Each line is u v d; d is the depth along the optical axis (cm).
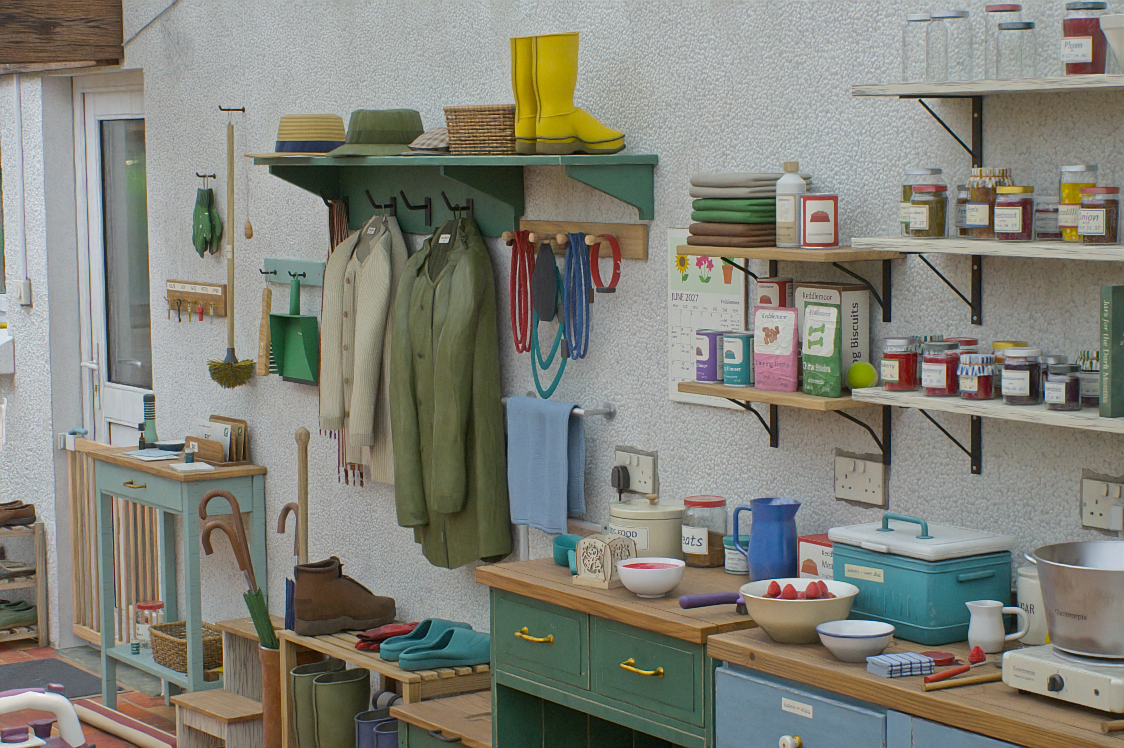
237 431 726.1
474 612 624.0
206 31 735.9
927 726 396.3
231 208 716.5
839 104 489.4
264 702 656.9
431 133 594.4
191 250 755.2
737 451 525.5
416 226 631.9
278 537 716.8
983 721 384.3
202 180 745.2
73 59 779.5
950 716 390.7
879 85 446.3
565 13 570.8
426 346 606.8
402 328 610.0
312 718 631.1
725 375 496.2
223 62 727.4
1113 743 362.2
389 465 634.9
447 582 634.7
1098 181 431.1
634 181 541.7
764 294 498.3
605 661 484.9
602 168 536.6
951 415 467.4
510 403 583.8
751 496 522.3
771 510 492.5
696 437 537.8
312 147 631.7
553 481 570.0
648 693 472.9
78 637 875.4
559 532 570.9
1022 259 448.4
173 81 758.4
